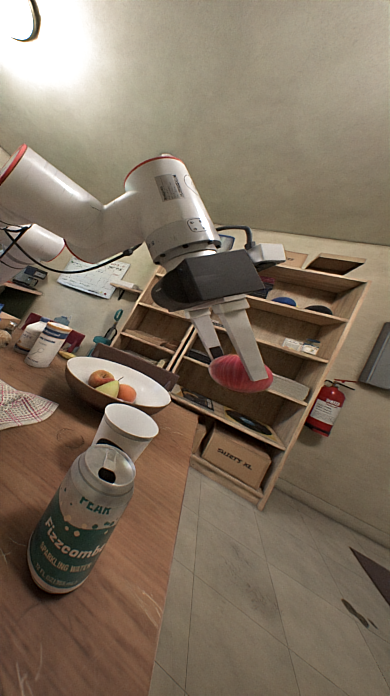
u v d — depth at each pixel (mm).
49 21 1052
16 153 221
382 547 1332
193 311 271
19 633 160
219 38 911
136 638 178
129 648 171
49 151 2070
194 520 1065
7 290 3020
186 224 224
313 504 1492
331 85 938
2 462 298
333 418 1478
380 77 866
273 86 1009
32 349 681
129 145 1659
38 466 311
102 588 202
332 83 931
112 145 1719
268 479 1344
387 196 1359
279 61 919
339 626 816
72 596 189
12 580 187
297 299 1869
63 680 147
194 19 881
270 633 724
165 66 1074
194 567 849
